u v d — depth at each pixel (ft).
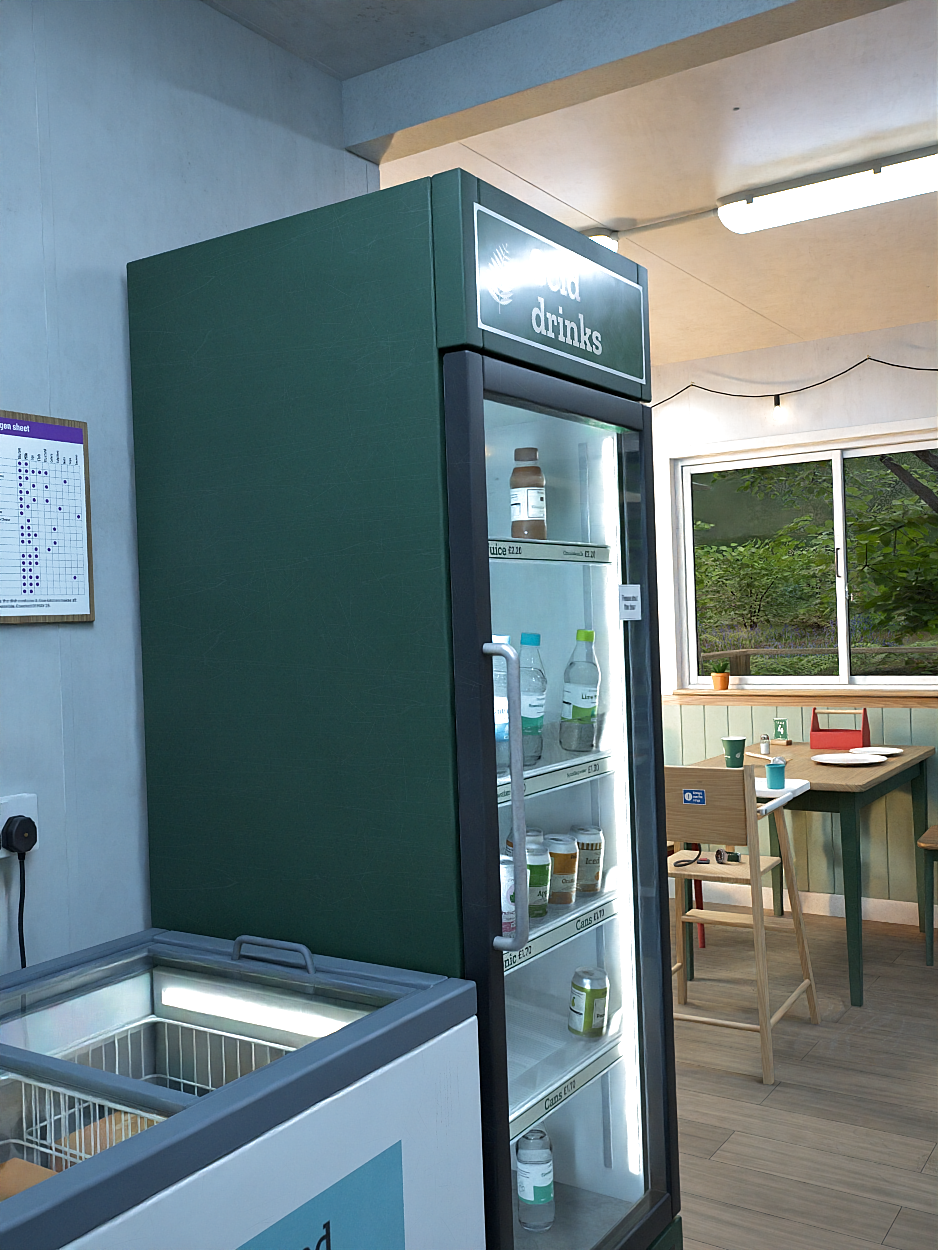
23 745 5.873
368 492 5.494
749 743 17.226
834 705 16.526
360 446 5.513
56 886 6.014
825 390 16.513
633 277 6.640
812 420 16.623
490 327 5.343
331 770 5.658
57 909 6.015
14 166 5.929
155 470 6.282
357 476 5.528
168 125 6.794
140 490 6.350
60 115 6.171
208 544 6.078
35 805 5.792
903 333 15.924
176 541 6.207
